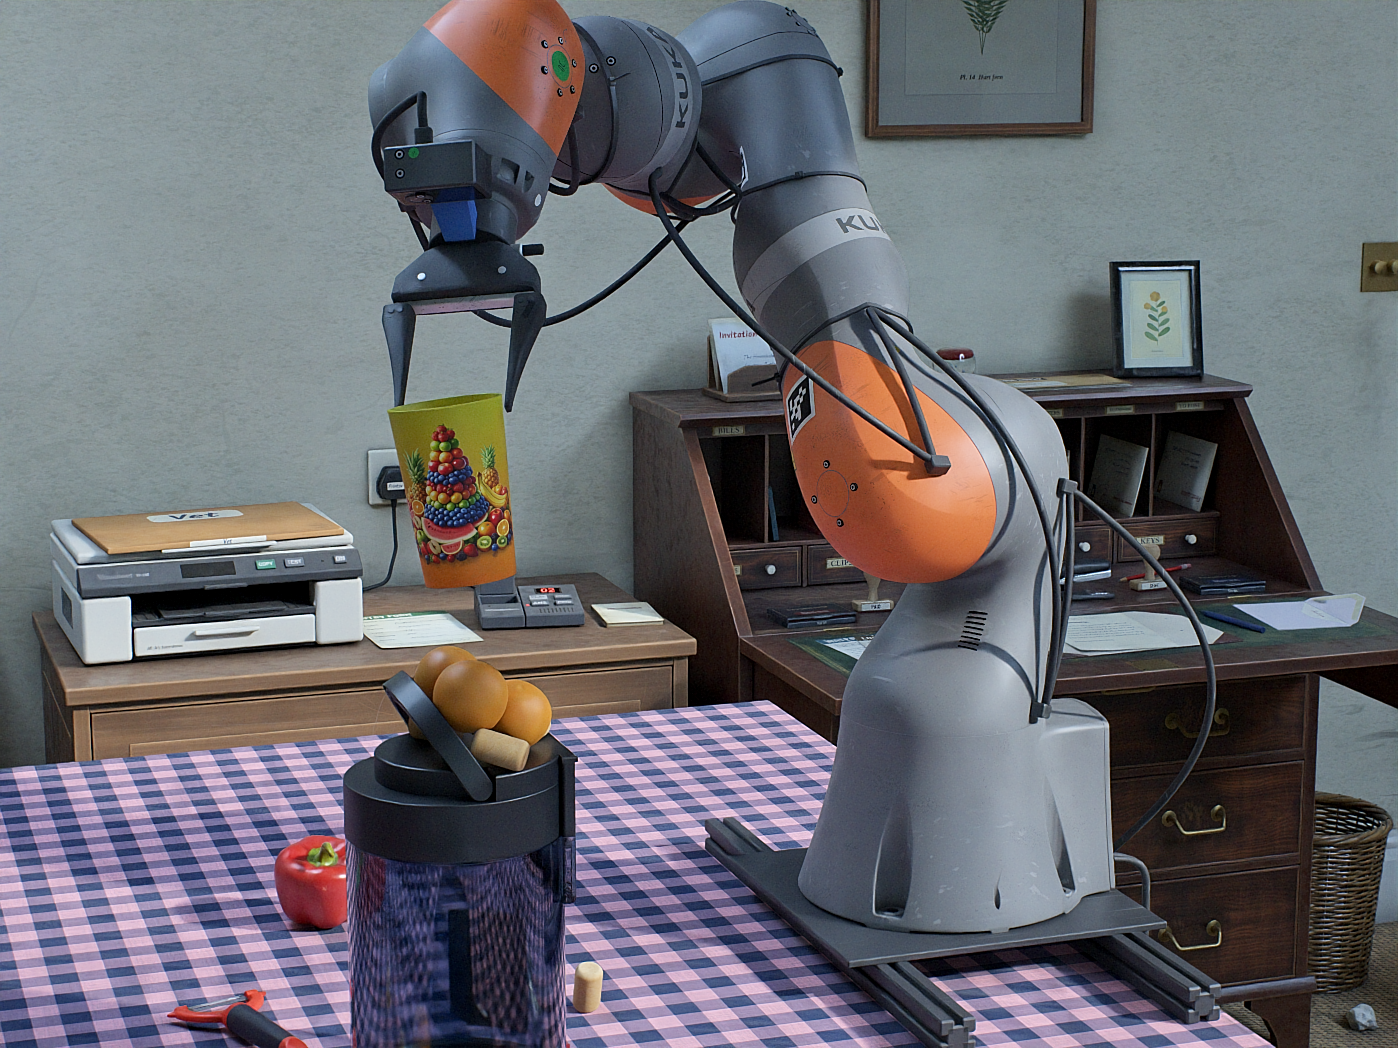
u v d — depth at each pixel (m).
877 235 2.248
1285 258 4.531
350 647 3.698
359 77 3.962
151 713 3.523
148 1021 2.065
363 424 4.059
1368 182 4.558
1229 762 4.063
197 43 3.876
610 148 2.118
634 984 2.143
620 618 3.844
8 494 3.903
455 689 1.805
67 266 3.873
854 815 2.196
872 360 2.148
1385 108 4.543
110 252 3.889
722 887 2.382
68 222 3.862
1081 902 2.231
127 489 3.959
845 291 2.198
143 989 2.134
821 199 2.244
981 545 2.136
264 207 3.951
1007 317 4.380
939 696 2.160
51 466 3.916
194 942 2.242
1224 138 4.452
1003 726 2.168
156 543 3.610
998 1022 2.062
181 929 2.274
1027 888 2.173
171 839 2.523
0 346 3.862
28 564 3.931
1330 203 4.541
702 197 2.363
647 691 3.749
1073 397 4.136
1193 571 4.199
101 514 3.953
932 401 2.126
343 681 3.589
